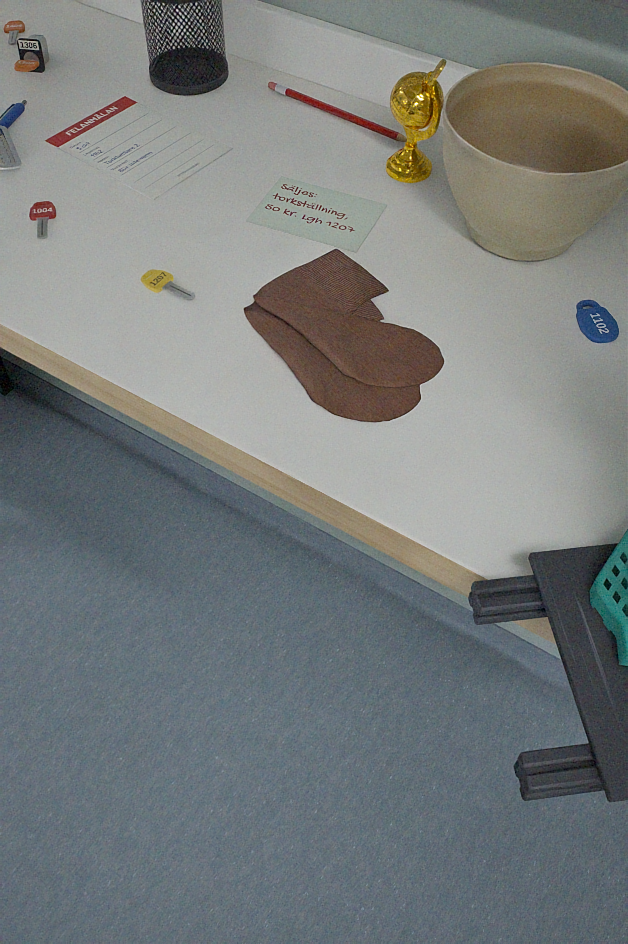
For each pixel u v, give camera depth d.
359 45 0.851
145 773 1.368
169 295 0.707
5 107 0.879
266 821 1.325
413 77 0.742
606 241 0.754
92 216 0.770
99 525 1.654
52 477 1.723
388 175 0.811
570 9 0.735
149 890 1.265
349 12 0.851
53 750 1.389
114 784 1.357
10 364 1.834
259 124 0.863
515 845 1.306
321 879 1.275
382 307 0.700
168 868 1.283
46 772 1.368
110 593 1.564
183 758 1.383
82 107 0.880
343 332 0.672
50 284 0.714
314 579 1.585
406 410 0.631
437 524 0.572
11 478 1.720
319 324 0.670
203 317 0.692
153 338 0.677
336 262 0.729
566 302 0.706
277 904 1.255
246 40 0.922
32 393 1.856
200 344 0.673
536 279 0.723
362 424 0.624
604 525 0.572
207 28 0.915
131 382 0.648
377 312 0.693
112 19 0.995
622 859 1.295
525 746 1.399
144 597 1.560
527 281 0.721
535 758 0.457
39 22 0.989
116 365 0.659
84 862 1.287
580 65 0.762
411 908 1.253
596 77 0.718
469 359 0.665
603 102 0.723
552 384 0.650
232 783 1.360
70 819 1.325
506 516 0.576
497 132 0.763
